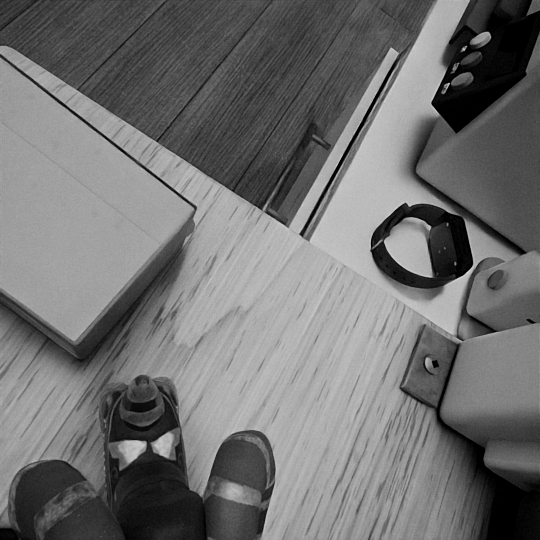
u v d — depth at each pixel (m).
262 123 1.113
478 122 0.326
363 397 0.161
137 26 1.084
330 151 0.669
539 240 0.387
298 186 0.857
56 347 0.134
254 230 0.167
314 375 0.157
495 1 0.445
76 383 0.133
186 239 0.158
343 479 0.149
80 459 0.128
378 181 0.390
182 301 0.151
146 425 0.091
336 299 0.169
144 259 0.120
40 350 0.133
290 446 0.147
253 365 0.152
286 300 0.163
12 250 0.110
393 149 0.407
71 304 0.111
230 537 0.061
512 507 0.166
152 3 1.119
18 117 0.121
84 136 0.126
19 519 0.064
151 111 1.025
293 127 1.140
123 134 0.162
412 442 0.161
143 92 1.033
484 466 0.168
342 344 0.164
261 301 0.160
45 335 0.131
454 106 0.327
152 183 0.128
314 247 0.174
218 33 1.156
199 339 0.149
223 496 0.063
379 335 0.171
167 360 0.143
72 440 0.128
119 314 0.134
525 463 0.136
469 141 0.340
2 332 0.131
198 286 0.154
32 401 0.128
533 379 0.133
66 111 0.126
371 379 0.164
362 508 0.149
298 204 0.648
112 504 0.085
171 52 1.092
